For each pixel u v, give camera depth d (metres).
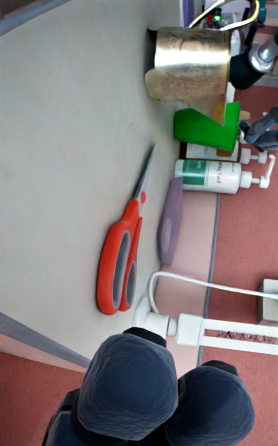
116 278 0.176
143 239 0.264
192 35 0.139
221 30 0.137
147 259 0.302
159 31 0.142
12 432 0.374
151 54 0.170
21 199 0.077
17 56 0.054
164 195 0.349
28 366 0.410
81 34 0.078
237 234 0.434
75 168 0.106
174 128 0.334
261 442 0.314
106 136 0.129
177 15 0.229
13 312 0.085
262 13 0.783
